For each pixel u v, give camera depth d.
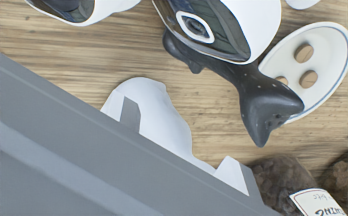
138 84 0.502
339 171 0.712
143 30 0.487
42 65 0.465
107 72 0.496
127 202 0.100
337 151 0.712
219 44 0.381
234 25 0.361
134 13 0.474
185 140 0.487
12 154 0.096
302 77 0.590
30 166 0.097
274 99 0.429
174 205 0.105
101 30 0.470
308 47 0.564
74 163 0.099
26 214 0.087
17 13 0.430
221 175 0.182
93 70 0.489
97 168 0.102
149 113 0.489
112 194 0.099
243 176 0.176
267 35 0.375
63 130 0.106
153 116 0.488
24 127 0.100
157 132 0.484
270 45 0.560
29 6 0.431
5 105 0.102
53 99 0.113
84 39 0.468
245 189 0.167
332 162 0.721
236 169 0.179
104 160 0.105
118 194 0.100
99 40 0.475
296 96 0.429
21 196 0.090
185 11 0.373
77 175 0.098
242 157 0.638
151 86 0.506
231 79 0.458
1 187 0.089
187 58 0.481
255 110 0.434
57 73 0.475
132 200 0.100
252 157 0.646
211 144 0.604
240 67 0.454
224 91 0.569
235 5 0.352
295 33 0.540
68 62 0.474
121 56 0.493
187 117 0.567
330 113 0.661
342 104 0.662
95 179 0.099
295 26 0.559
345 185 0.703
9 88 0.107
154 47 0.502
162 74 0.523
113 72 0.499
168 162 0.117
